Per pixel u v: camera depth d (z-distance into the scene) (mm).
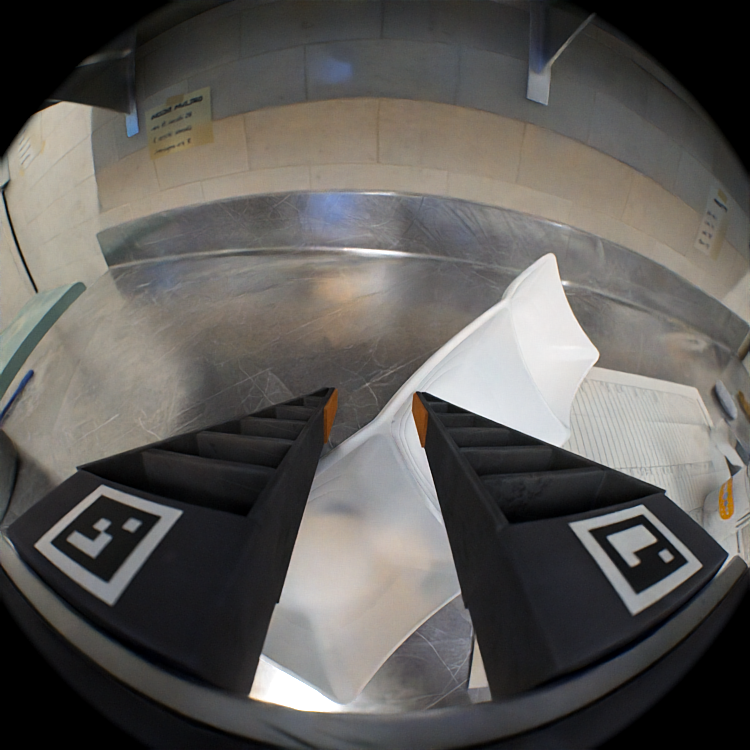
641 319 376
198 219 410
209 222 415
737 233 189
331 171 364
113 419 229
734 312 308
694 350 336
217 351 293
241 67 222
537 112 240
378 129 309
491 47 178
